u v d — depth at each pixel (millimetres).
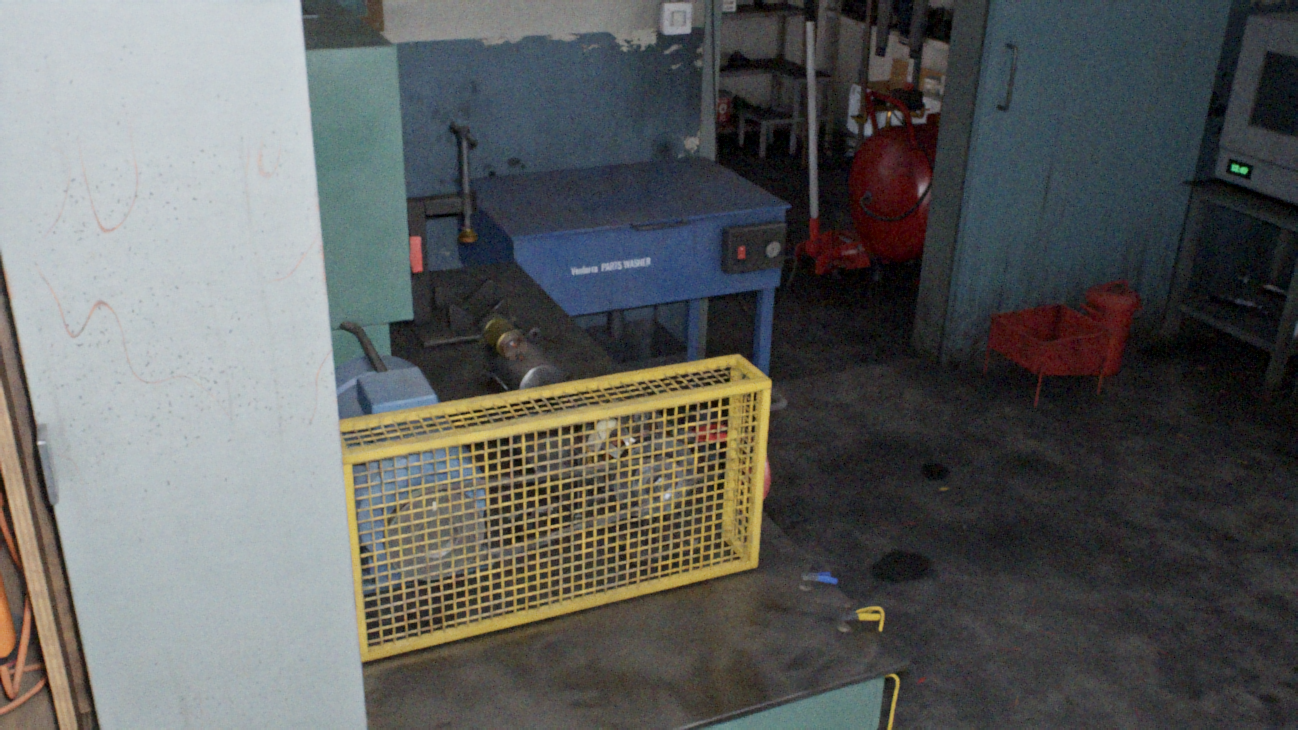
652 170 3462
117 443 886
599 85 3494
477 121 3389
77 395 861
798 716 1533
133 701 975
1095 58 4131
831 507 3536
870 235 4872
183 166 829
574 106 3488
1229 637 3022
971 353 4441
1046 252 4394
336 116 1730
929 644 2967
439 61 3280
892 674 1620
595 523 1600
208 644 982
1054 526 3471
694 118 3660
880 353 4541
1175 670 2900
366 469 1577
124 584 932
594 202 3174
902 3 6211
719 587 1703
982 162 4111
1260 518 3538
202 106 818
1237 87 4336
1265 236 4912
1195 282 4857
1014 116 4089
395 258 1849
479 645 1573
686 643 1587
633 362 3316
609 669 1536
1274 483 3726
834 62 6788
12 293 816
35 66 769
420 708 1462
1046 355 4080
